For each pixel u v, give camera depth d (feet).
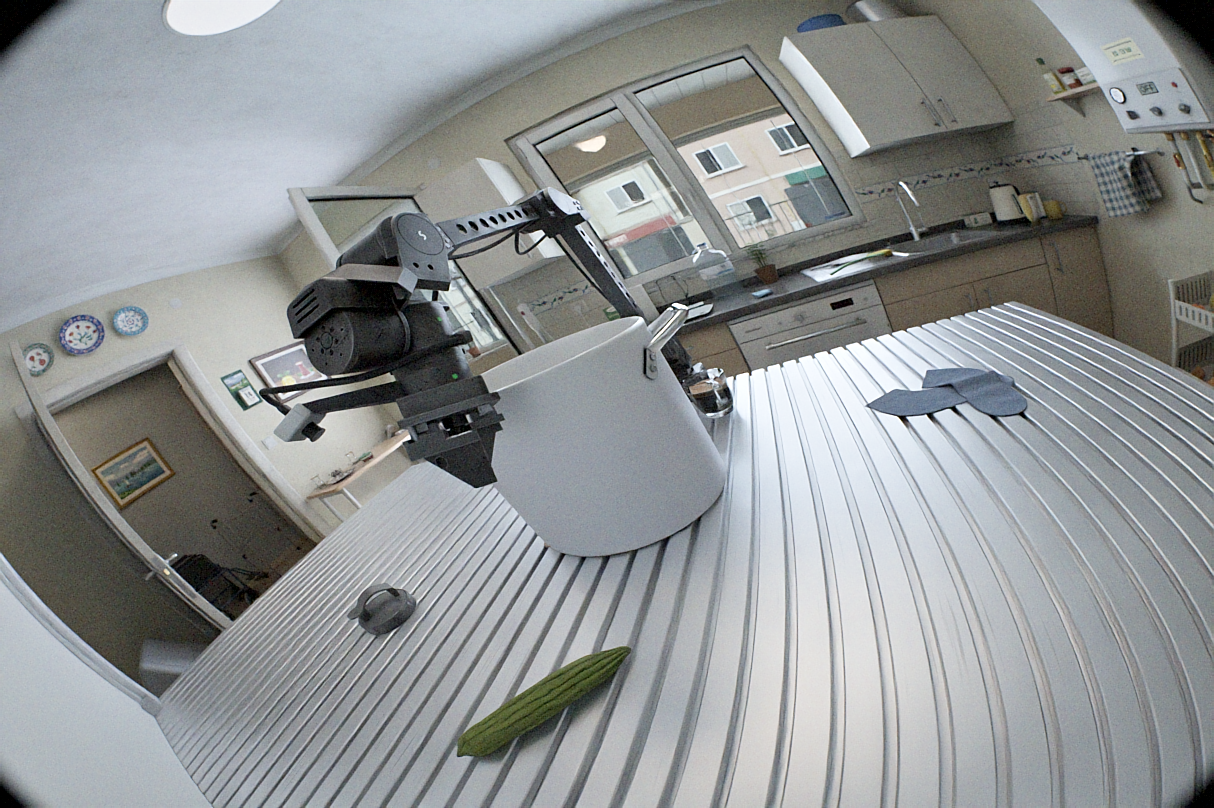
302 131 4.462
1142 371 0.993
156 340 5.629
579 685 0.989
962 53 2.696
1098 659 0.410
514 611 1.543
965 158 4.472
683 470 1.623
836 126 4.689
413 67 4.077
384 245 0.901
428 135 6.346
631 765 0.757
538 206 1.878
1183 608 0.319
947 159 4.605
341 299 0.778
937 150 4.573
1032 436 1.155
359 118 4.933
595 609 1.398
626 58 4.905
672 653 1.081
